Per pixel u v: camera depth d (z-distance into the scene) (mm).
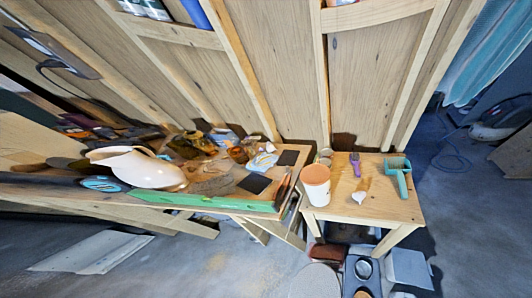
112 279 1220
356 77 666
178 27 631
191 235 1382
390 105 729
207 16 586
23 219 1553
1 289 1271
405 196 596
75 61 829
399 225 587
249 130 1004
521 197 1392
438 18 493
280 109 841
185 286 1124
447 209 1357
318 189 497
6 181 692
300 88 738
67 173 764
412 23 554
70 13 789
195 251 1281
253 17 612
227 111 927
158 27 651
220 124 966
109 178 648
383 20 501
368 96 713
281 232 901
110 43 825
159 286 1148
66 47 824
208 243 1316
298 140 991
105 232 1398
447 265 1071
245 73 681
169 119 1058
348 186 677
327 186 516
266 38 640
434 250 1136
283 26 606
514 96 1875
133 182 589
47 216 1552
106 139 950
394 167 739
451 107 2401
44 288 1241
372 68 638
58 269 1270
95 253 1335
